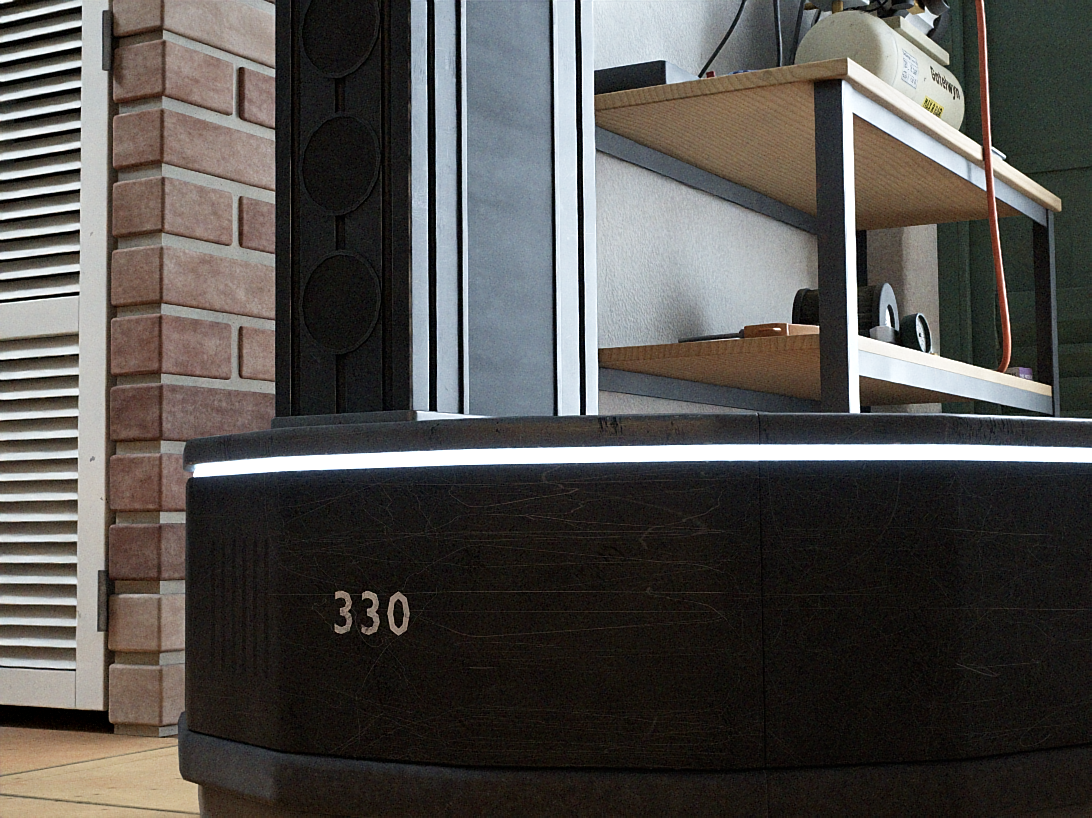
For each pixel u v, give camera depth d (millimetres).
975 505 807
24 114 1783
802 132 2287
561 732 779
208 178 1746
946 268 3216
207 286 1730
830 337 1997
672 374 2341
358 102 1074
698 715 769
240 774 874
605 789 770
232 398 1754
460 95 1097
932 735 788
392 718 811
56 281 1759
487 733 785
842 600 783
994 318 3196
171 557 1664
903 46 2627
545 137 1182
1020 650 819
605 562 781
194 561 940
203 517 932
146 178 1692
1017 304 3177
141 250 1687
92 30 1738
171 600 1662
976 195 2747
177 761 1474
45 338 1768
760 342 2046
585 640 780
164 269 1676
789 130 2275
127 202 1701
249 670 879
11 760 1492
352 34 1079
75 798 1279
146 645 1653
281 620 852
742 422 777
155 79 1691
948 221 2984
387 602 816
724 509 775
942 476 799
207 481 929
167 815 1200
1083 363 3122
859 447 797
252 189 1806
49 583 1724
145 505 1665
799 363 2197
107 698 1683
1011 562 819
